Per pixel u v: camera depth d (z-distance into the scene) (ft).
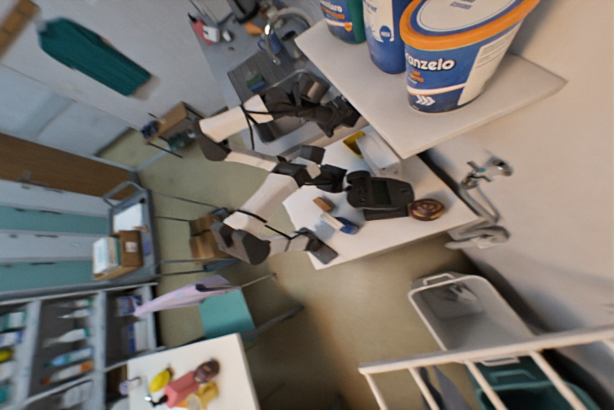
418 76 0.807
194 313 6.549
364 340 4.487
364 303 4.686
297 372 4.852
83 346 5.742
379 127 1.086
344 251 2.438
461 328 3.425
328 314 4.931
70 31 5.134
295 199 2.915
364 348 4.446
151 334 6.521
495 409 2.996
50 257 5.495
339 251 2.461
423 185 2.289
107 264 3.797
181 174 8.907
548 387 3.193
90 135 11.478
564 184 1.129
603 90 0.745
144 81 6.641
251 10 4.261
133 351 6.160
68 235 6.070
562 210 1.255
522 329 2.572
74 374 5.002
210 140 1.810
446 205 2.146
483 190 1.913
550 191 1.243
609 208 0.998
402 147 1.006
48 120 10.113
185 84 7.221
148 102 7.436
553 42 0.782
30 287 4.920
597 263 1.280
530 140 1.140
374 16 0.905
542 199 1.341
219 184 7.754
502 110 0.878
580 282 1.538
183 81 7.111
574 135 0.926
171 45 6.092
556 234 1.435
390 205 1.675
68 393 4.797
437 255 4.381
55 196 6.372
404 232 2.235
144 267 3.926
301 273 5.486
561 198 1.206
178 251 7.642
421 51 0.698
